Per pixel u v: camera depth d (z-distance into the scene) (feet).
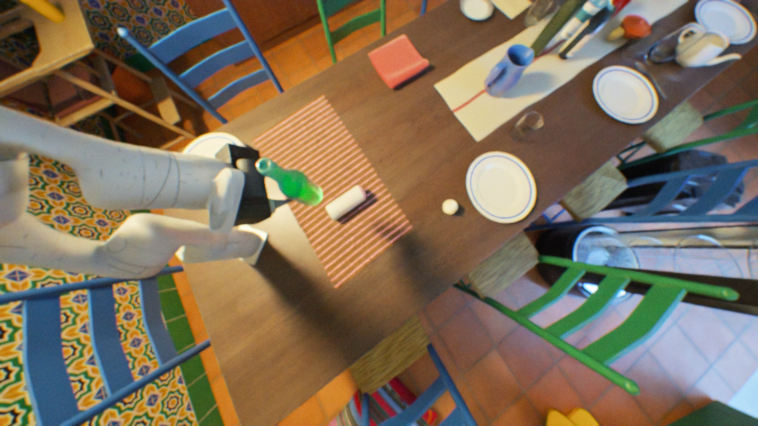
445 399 3.869
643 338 1.563
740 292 1.919
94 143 0.560
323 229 2.144
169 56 2.355
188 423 3.321
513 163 2.267
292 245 2.120
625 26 2.624
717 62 2.453
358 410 3.458
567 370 3.975
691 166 3.384
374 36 5.864
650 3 2.873
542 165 2.320
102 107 3.329
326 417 3.808
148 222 1.102
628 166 3.963
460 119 2.453
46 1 2.655
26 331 1.581
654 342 4.083
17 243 0.783
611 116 2.463
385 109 2.489
